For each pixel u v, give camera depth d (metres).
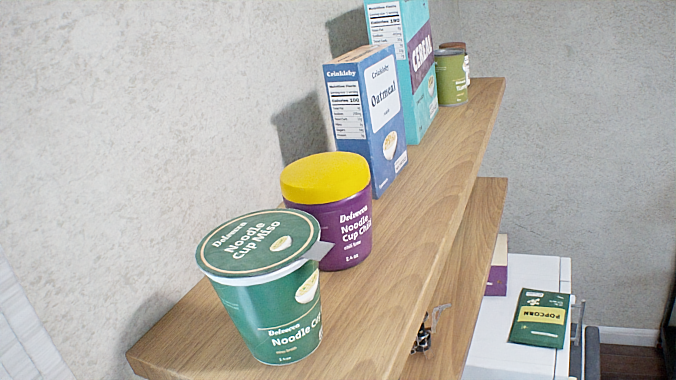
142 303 0.435
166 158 0.462
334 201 0.443
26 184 0.321
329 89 0.577
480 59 1.904
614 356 2.132
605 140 1.825
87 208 0.376
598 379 1.126
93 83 0.375
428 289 0.448
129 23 0.406
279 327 0.345
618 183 1.876
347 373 0.354
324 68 0.567
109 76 0.391
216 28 0.521
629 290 2.062
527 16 1.745
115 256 0.405
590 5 1.621
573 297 1.224
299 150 0.709
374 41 0.726
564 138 1.899
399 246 0.510
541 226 2.121
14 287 0.297
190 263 0.499
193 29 0.486
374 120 0.592
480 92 1.015
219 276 0.317
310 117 0.736
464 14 1.846
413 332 0.406
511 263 1.266
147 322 0.441
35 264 0.329
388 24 0.706
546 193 2.041
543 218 2.099
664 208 1.827
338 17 0.813
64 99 0.350
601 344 2.229
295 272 0.329
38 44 0.322
